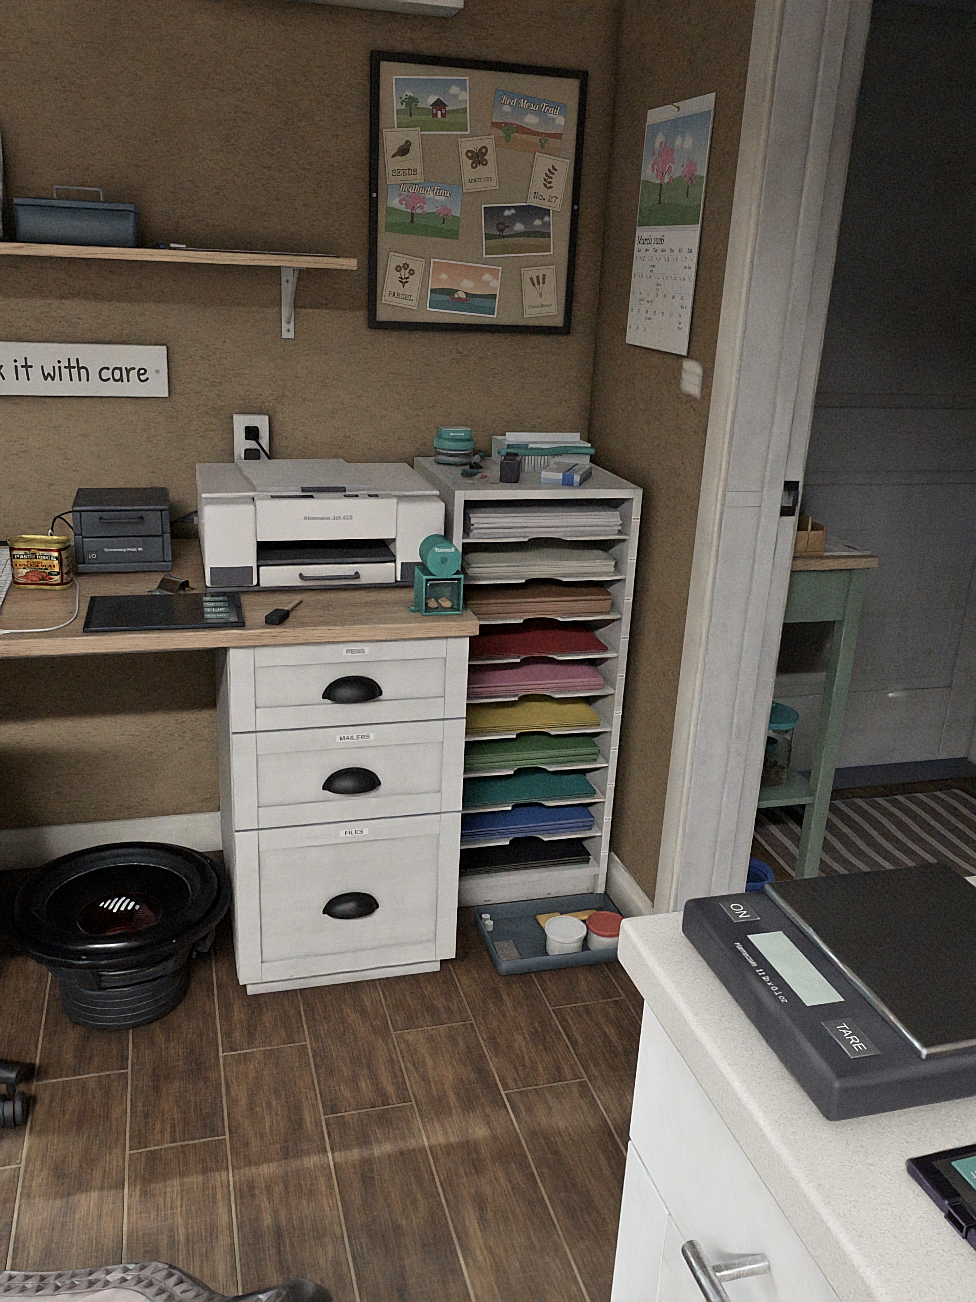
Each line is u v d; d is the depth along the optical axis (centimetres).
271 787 191.2
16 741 238.6
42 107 201.2
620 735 239.9
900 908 71.0
